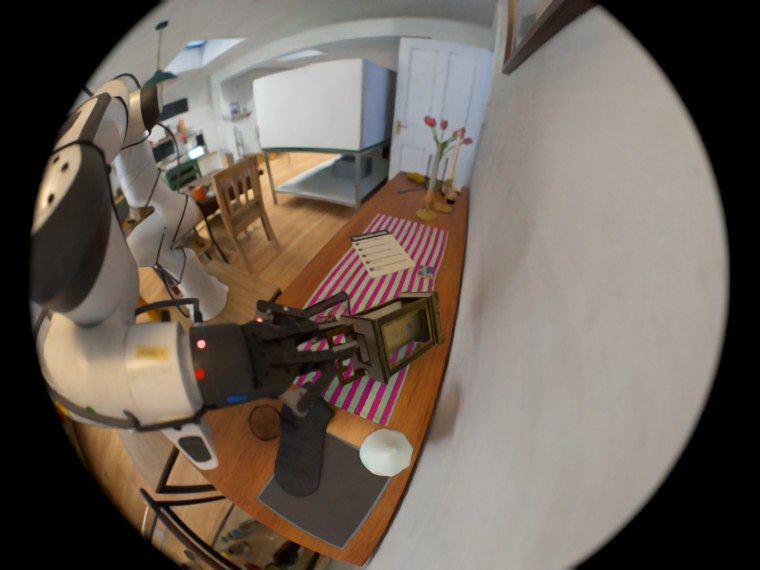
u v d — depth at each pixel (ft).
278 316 0.706
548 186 0.581
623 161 0.186
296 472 0.814
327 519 0.625
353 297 1.775
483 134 3.122
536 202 0.681
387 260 2.110
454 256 2.241
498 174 1.479
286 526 0.540
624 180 0.195
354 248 2.224
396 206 2.948
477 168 3.174
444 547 0.230
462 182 6.691
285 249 6.153
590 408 0.189
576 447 0.168
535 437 0.290
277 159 13.605
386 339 0.797
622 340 0.177
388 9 2.838
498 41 1.726
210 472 0.660
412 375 1.338
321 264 2.033
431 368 1.377
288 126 5.412
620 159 0.195
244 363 0.427
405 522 0.543
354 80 3.922
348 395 1.218
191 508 1.049
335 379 1.286
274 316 0.728
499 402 0.526
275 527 0.514
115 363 0.174
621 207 0.216
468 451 0.535
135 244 0.890
